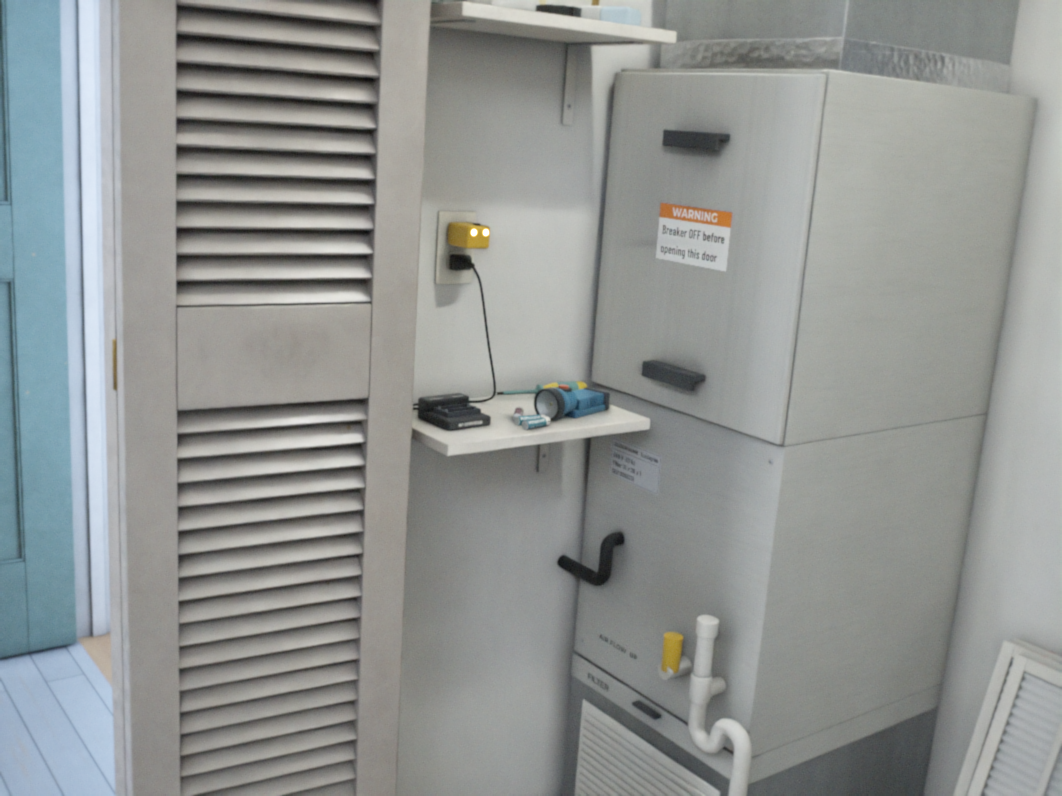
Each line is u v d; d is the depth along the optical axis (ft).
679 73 5.873
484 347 6.248
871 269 5.659
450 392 6.183
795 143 5.302
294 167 4.384
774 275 5.475
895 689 6.678
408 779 6.624
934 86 5.631
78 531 9.027
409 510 6.199
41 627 8.874
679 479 6.196
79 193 8.455
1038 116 6.209
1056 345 6.241
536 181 6.202
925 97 5.608
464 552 6.488
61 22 8.114
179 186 4.197
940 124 5.726
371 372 4.709
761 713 5.954
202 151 4.234
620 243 6.355
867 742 6.630
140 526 4.372
